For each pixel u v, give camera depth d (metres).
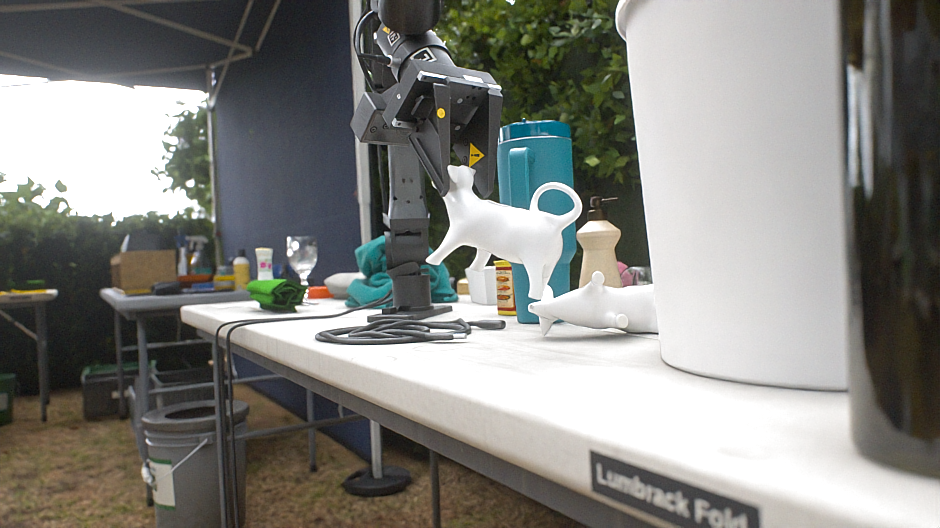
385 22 0.658
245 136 4.185
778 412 0.359
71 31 4.319
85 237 4.945
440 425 0.487
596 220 1.027
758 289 0.420
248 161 4.146
